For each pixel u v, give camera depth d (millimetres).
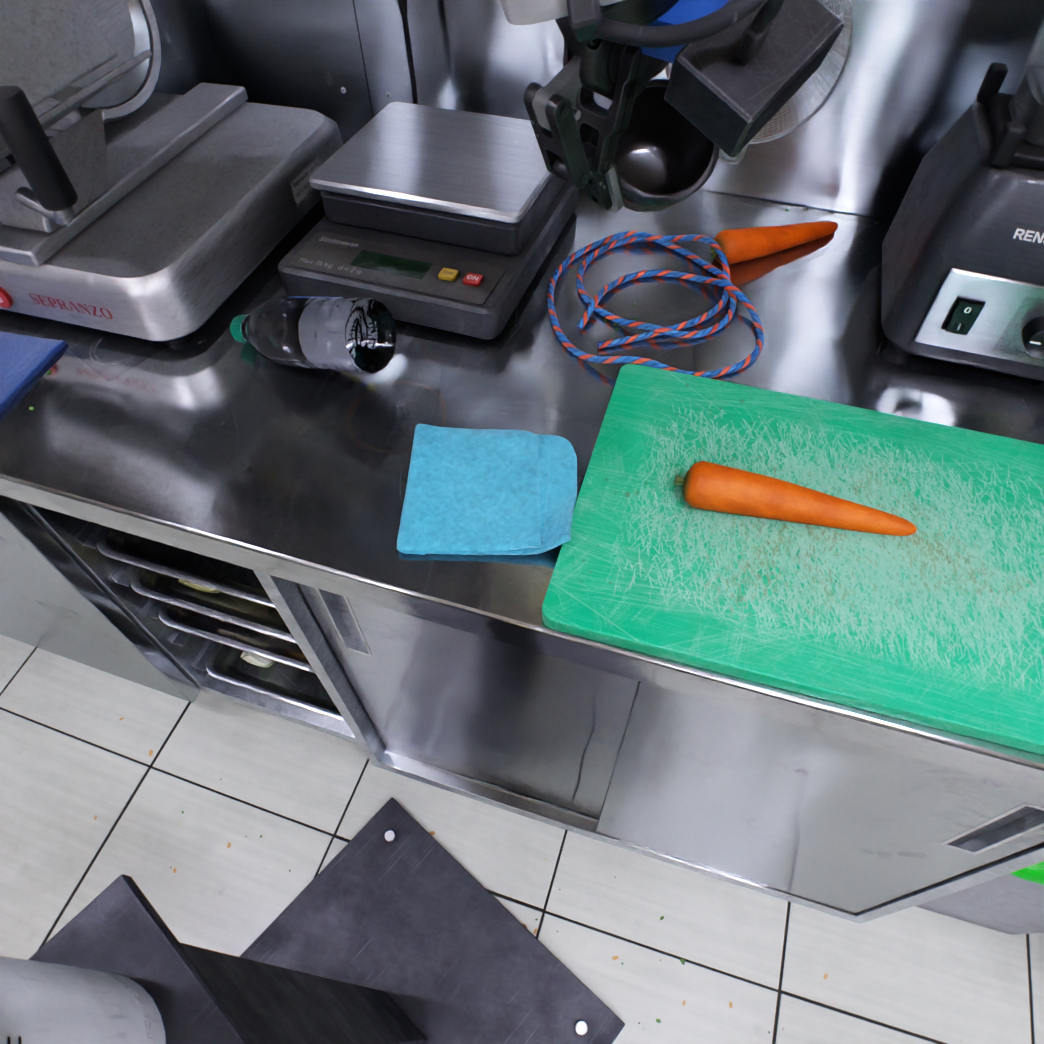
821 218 872
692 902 1182
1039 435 648
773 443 625
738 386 669
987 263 607
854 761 619
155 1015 355
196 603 972
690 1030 1073
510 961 1123
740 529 569
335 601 785
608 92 368
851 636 510
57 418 678
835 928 1153
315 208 901
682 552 556
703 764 733
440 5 834
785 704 505
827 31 302
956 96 743
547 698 776
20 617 1179
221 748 1351
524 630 542
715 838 927
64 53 595
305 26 902
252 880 1210
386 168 759
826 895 986
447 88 912
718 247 787
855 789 665
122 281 667
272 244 802
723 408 652
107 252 694
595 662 547
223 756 1341
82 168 677
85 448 653
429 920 1160
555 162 397
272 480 626
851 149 819
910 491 590
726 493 556
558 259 823
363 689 959
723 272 785
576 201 868
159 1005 363
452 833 1254
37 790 1303
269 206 781
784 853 888
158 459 643
